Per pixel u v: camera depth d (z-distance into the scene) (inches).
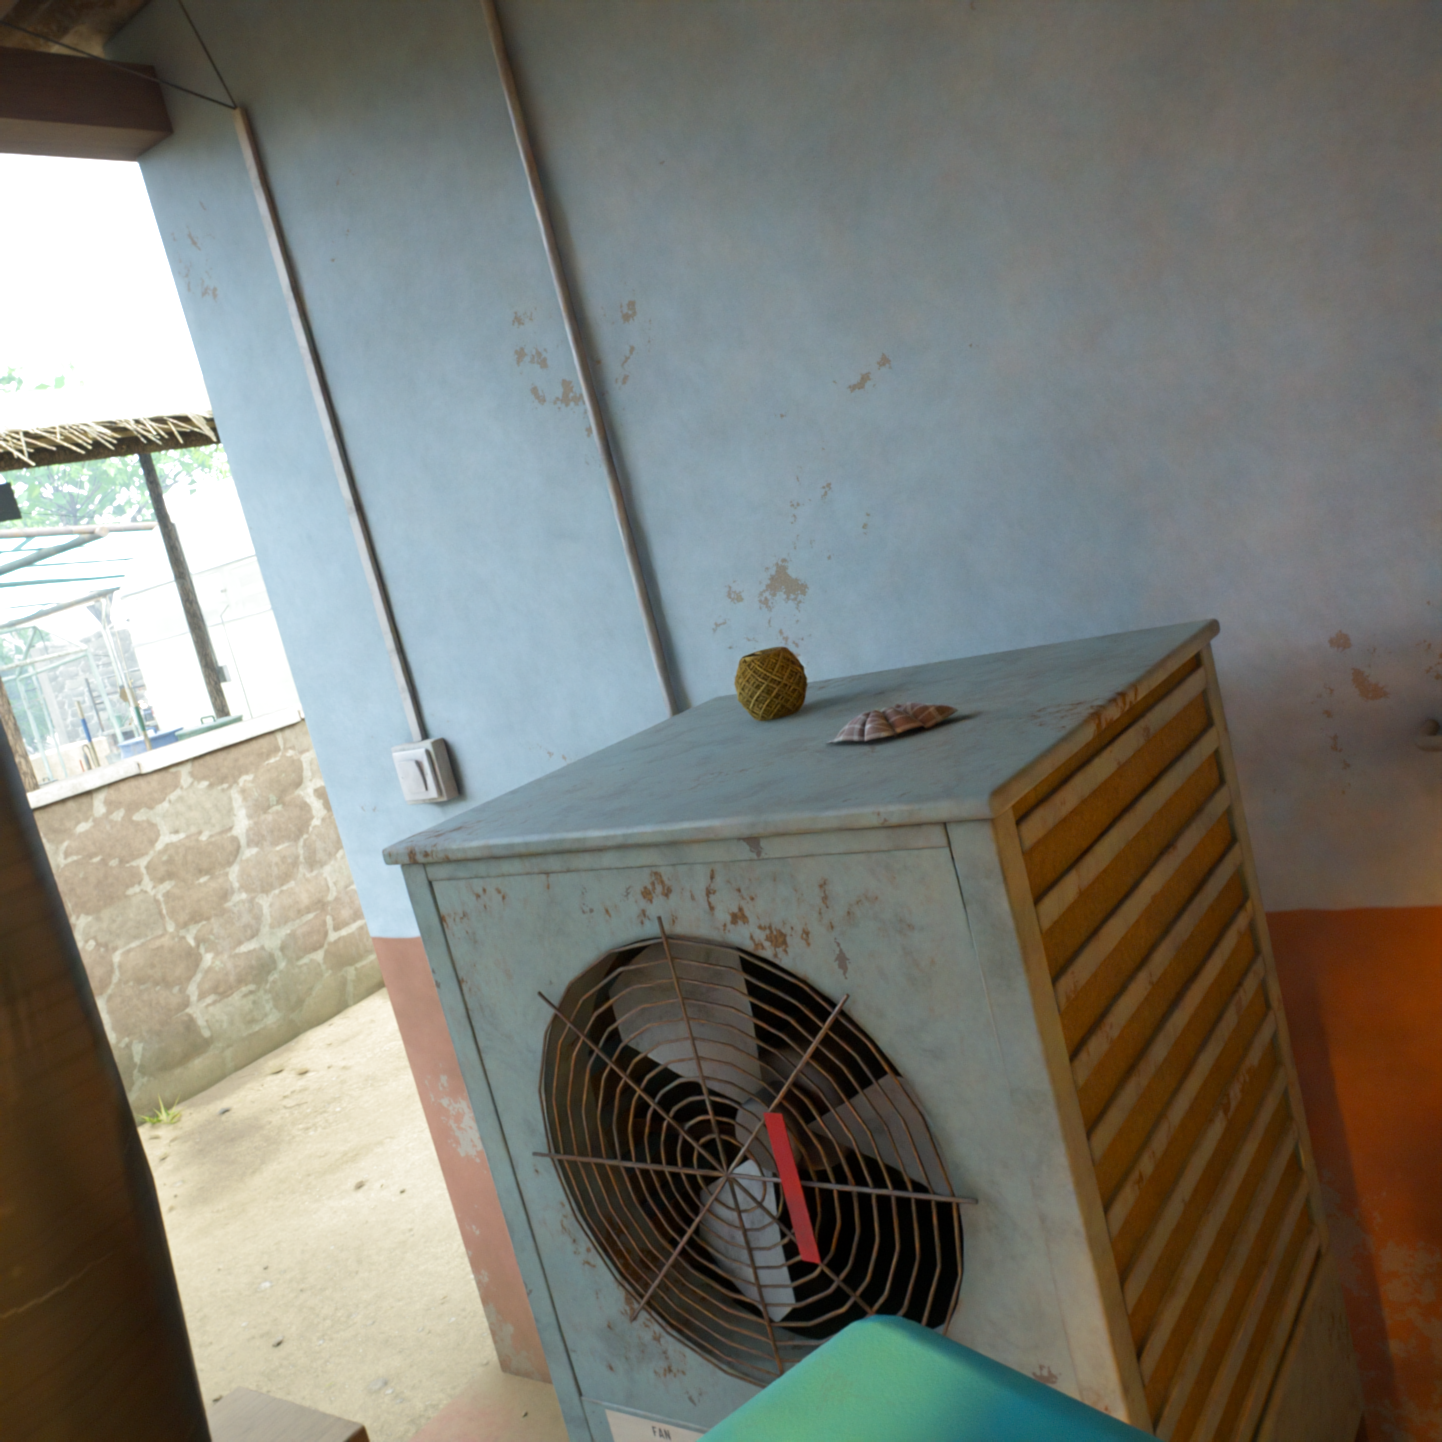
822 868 39.60
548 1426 97.79
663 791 47.16
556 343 76.49
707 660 76.35
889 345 65.21
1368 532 55.54
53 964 2.00
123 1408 2.04
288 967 204.09
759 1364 47.66
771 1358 45.83
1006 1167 38.70
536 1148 50.41
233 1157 164.59
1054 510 62.75
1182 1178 44.06
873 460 67.28
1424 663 55.64
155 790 190.31
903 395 65.48
